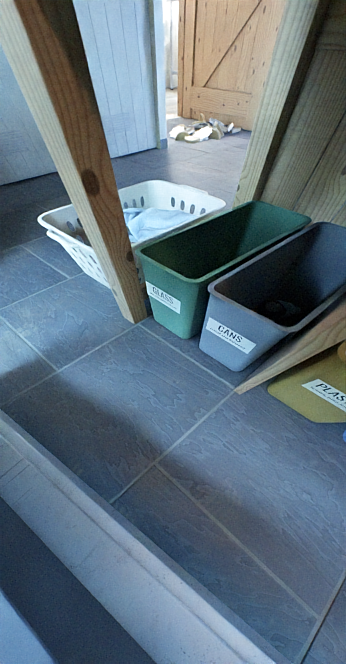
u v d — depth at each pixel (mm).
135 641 270
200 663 263
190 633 276
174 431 548
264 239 676
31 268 917
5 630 218
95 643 242
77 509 347
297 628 368
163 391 608
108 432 546
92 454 518
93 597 290
